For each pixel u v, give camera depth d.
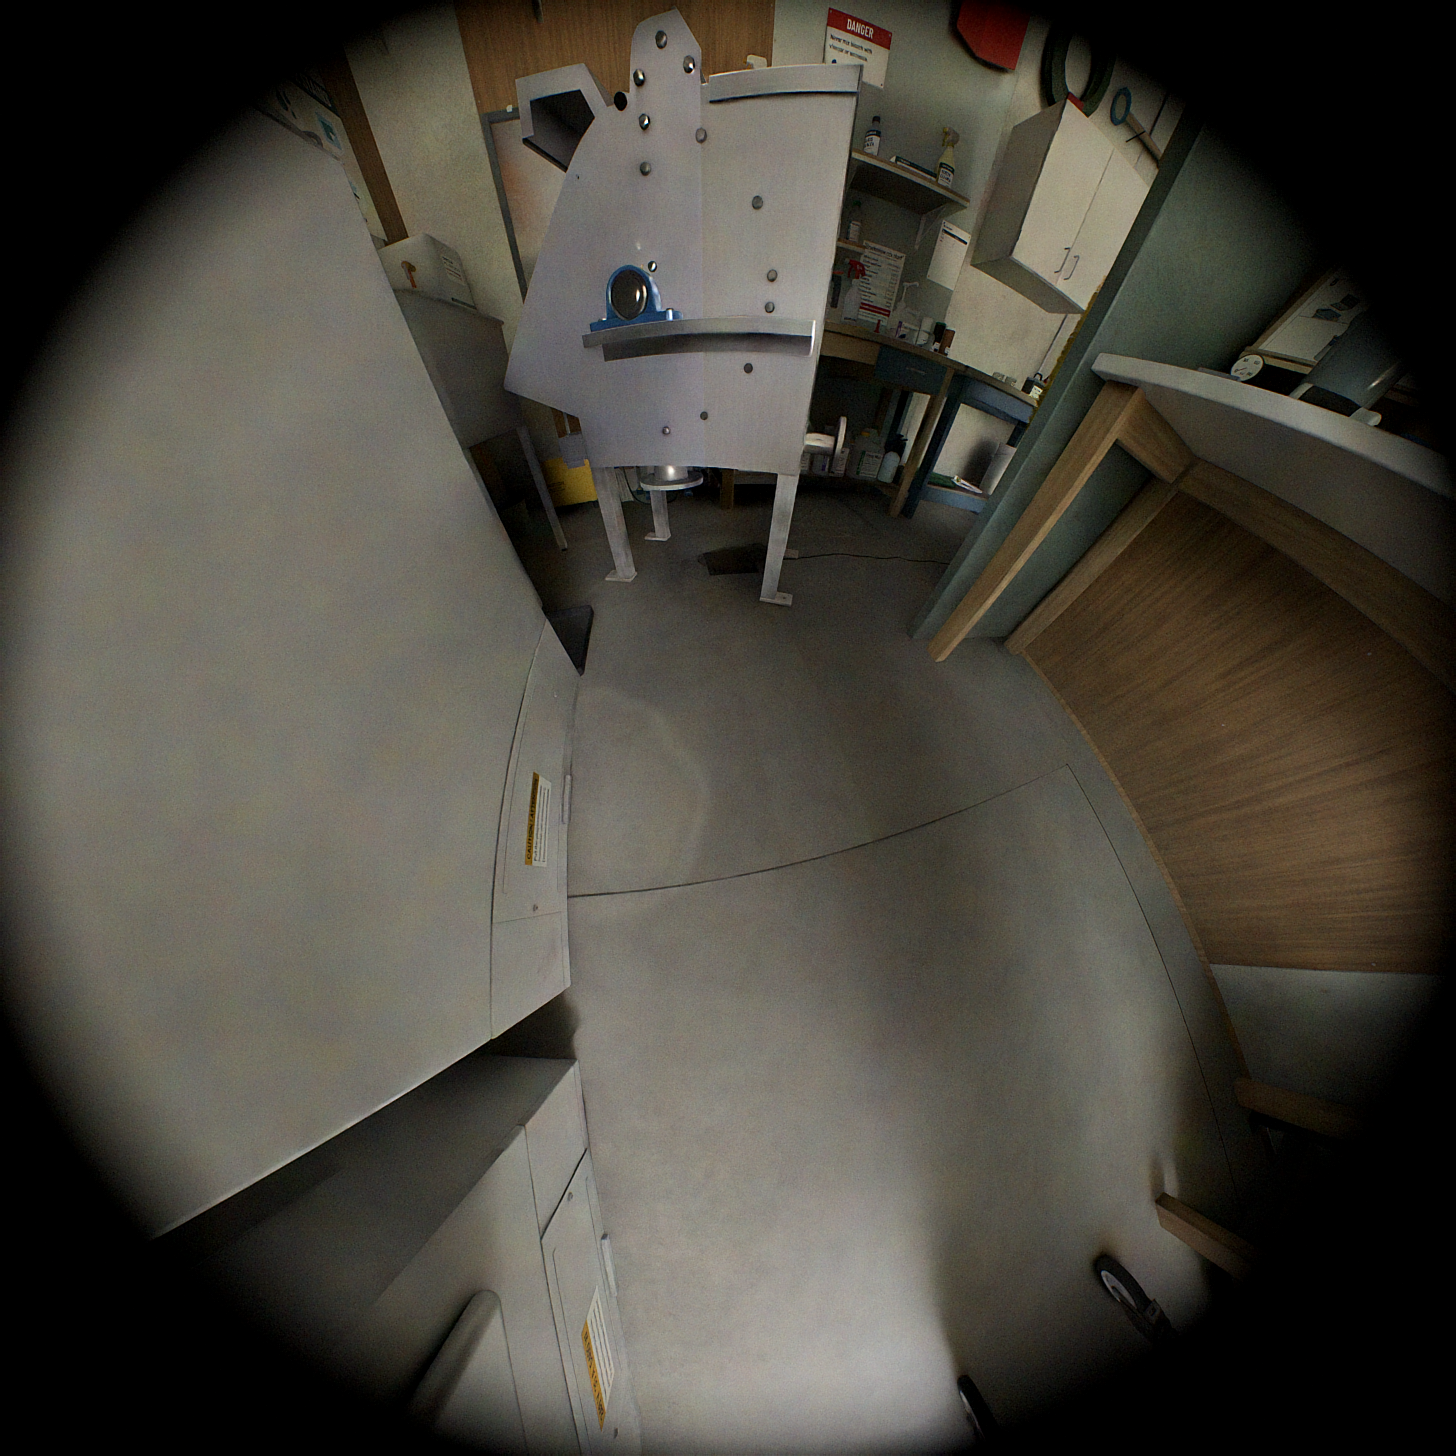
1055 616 0.675
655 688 0.731
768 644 0.822
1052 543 0.535
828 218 0.174
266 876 0.074
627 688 0.730
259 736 0.084
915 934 0.427
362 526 0.148
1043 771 0.599
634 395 0.486
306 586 0.111
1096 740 0.615
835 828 0.546
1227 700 0.272
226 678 0.068
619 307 0.308
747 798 0.582
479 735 0.307
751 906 0.470
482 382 0.449
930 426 1.043
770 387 0.433
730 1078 0.311
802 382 0.411
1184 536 0.297
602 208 0.182
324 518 0.115
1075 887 0.429
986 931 0.412
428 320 0.244
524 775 0.392
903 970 0.394
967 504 1.441
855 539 1.269
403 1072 0.099
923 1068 0.295
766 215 0.185
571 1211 0.133
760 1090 0.299
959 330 0.855
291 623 0.103
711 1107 0.283
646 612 0.898
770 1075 0.312
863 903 0.466
